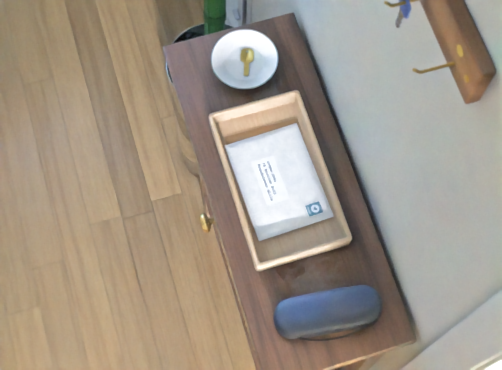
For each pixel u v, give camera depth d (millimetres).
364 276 1269
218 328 2090
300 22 1454
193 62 1399
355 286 1234
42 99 2316
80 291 2123
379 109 1135
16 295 2120
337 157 1338
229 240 1289
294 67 1396
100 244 2167
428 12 821
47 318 2099
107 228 2183
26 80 2337
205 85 1384
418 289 1192
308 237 1285
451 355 1092
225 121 1355
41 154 2257
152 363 2059
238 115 1356
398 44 986
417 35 917
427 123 963
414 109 994
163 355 2066
